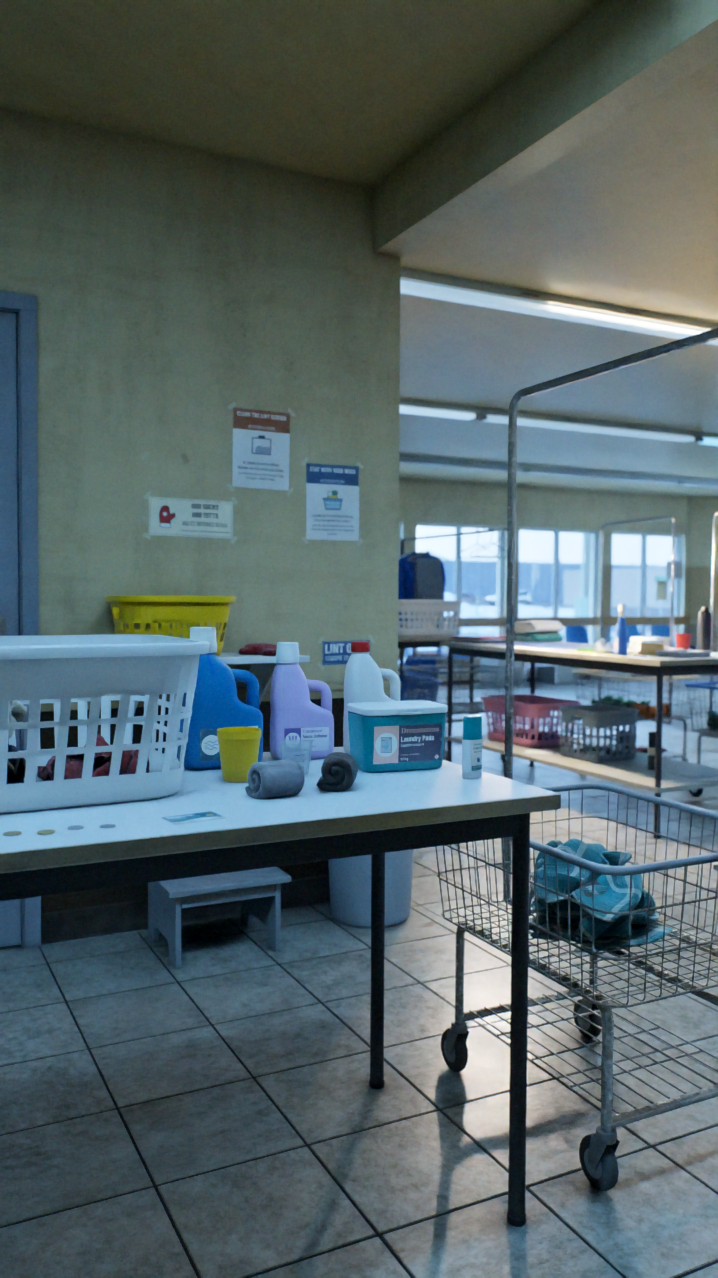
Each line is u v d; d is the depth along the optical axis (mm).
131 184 3278
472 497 13064
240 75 2890
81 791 1609
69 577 3235
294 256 3548
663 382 6959
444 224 3403
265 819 1540
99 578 3279
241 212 3452
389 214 3566
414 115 3124
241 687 3505
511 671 2507
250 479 3504
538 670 13421
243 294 3467
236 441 3475
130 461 3311
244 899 3123
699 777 4971
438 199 3261
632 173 3541
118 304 3273
